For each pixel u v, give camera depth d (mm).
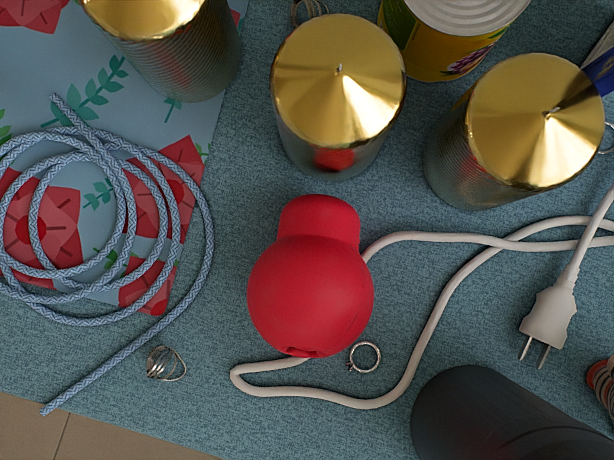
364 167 469
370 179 488
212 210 487
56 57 489
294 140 372
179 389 483
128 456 1333
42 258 480
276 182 488
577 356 483
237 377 478
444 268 486
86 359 484
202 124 488
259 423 482
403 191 487
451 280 481
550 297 467
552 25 491
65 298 476
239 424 482
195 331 485
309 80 346
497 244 473
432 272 486
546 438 293
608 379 453
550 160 348
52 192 486
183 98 475
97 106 488
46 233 485
